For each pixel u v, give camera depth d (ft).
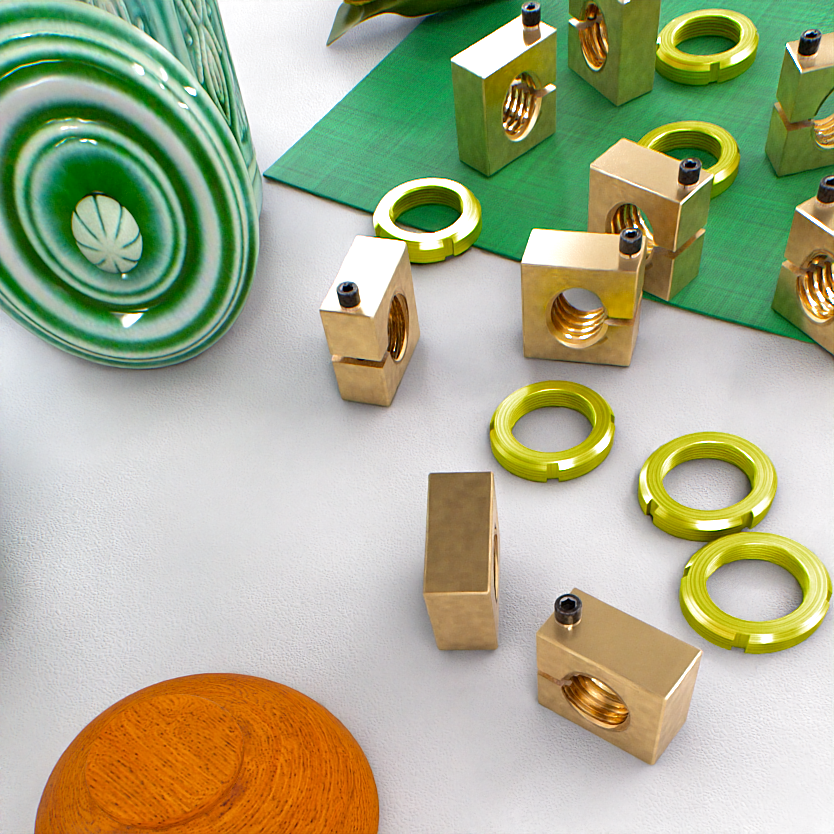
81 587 1.306
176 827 0.918
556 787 1.093
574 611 1.009
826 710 1.120
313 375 1.503
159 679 1.217
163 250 1.380
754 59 1.821
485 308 1.556
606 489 1.334
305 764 0.985
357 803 1.026
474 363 1.491
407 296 1.442
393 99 1.863
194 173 1.321
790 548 1.213
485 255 1.624
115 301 1.412
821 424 1.362
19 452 1.450
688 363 1.451
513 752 1.122
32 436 1.466
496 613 1.172
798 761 1.088
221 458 1.421
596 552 1.276
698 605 1.178
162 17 1.352
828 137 1.636
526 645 1.204
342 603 1.263
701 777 1.086
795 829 1.044
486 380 1.469
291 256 1.658
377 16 2.026
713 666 1.165
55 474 1.422
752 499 1.259
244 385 1.501
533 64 1.647
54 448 1.451
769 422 1.374
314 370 1.509
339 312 1.334
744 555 1.240
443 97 1.855
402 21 2.010
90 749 0.956
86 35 1.211
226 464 1.414
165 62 1.260
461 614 1.115
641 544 1.277
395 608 1.252
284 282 1.624
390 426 1.433
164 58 1.259
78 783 0.961
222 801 0.930
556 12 1.968
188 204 1.357
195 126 1.291
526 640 1.208
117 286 1.396
